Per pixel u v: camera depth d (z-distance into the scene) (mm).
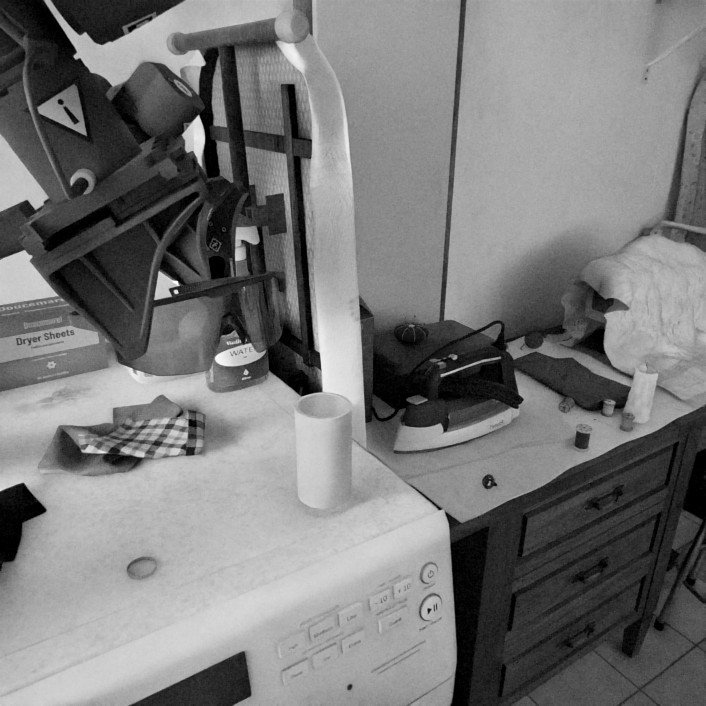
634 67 1796
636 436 1250
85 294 362
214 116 1095
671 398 1405
